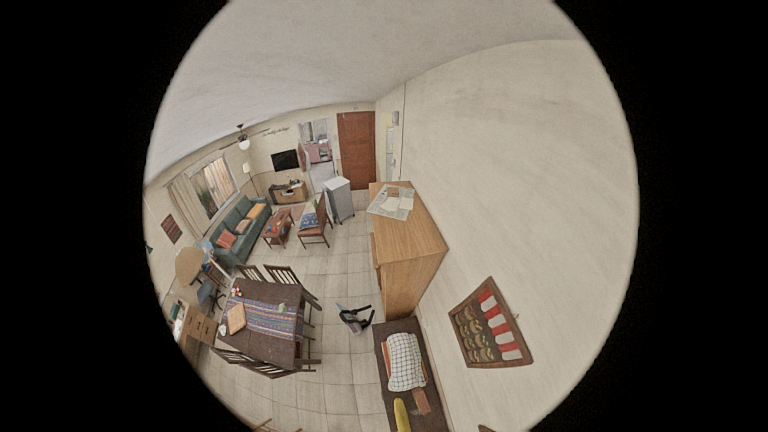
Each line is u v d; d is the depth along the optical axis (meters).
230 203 1.996
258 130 2.423
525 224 0.206
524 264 0.202
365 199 3.817
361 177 3.990
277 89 0.500
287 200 3.393
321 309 1.583
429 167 0.659
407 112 0.868
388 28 0.187
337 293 1.838
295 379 0.733
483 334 0.277
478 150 0.330
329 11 0.104
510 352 0.163
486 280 0.298
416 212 0.699
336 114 2.860
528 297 0.175
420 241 0.554
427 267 0.587
